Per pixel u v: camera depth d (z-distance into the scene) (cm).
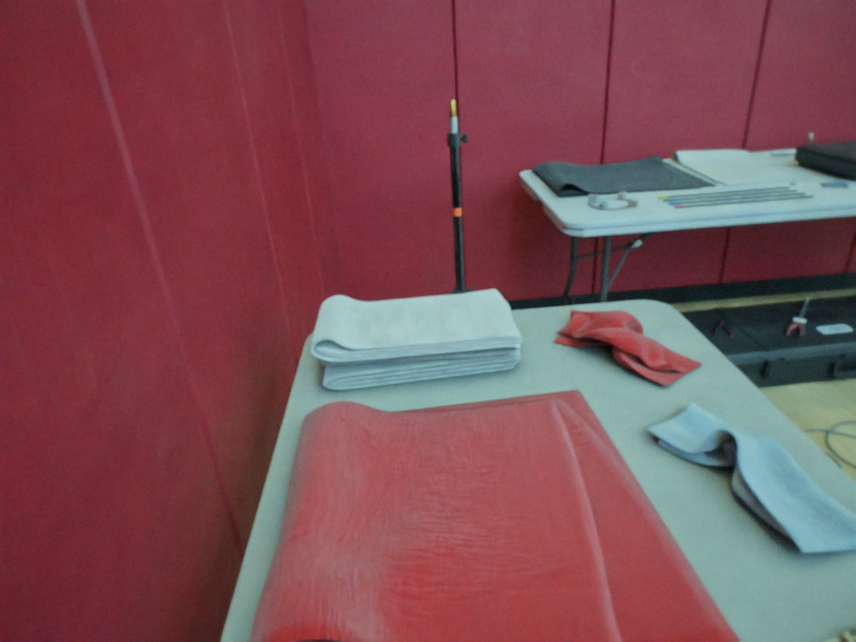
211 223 92.6
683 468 76.0
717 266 271.2
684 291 281.5
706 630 55.3
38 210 49.3
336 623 51.3
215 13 104.0
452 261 262.8
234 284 101.9
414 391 96.7
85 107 58.1
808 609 57.1
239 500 95.0
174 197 78.6
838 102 240.8
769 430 81.7
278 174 145.2
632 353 96.3
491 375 99.6
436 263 262.8
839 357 210.8
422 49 223.2
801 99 239.4
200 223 87.7
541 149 242.7
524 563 63.4
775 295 285.0
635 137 242.6
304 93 196.8
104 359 57.7
